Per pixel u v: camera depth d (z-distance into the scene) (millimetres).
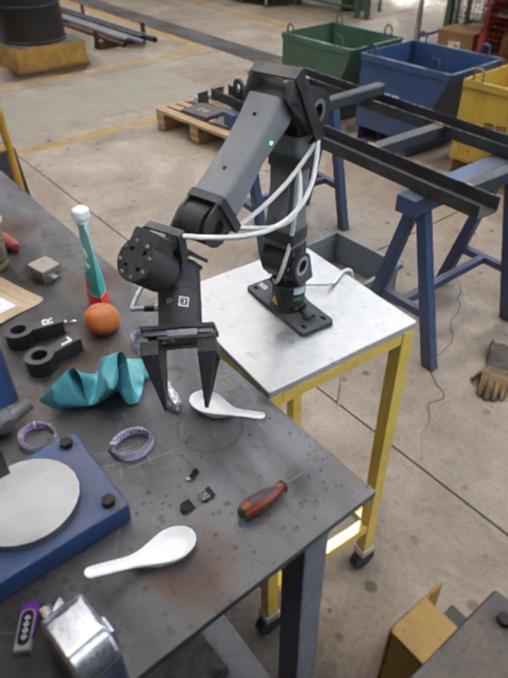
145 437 886
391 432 1297
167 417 918
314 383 1030
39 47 5423
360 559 1593
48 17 5420
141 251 759
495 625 717
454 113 3818
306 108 865
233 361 1044
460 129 2378
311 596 961
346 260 2810
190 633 662
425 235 2011
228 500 797
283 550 739
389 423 1269
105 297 1142
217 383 977
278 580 1392
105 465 846
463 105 3413
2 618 679
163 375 816
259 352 1047
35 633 665
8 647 654
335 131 2299
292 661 1093
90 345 1058
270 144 853
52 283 1216
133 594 697
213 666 1229
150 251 752
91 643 574
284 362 1025
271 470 836
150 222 790
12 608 687
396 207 1983
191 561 729
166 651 648
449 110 3736
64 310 1142
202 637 1272
